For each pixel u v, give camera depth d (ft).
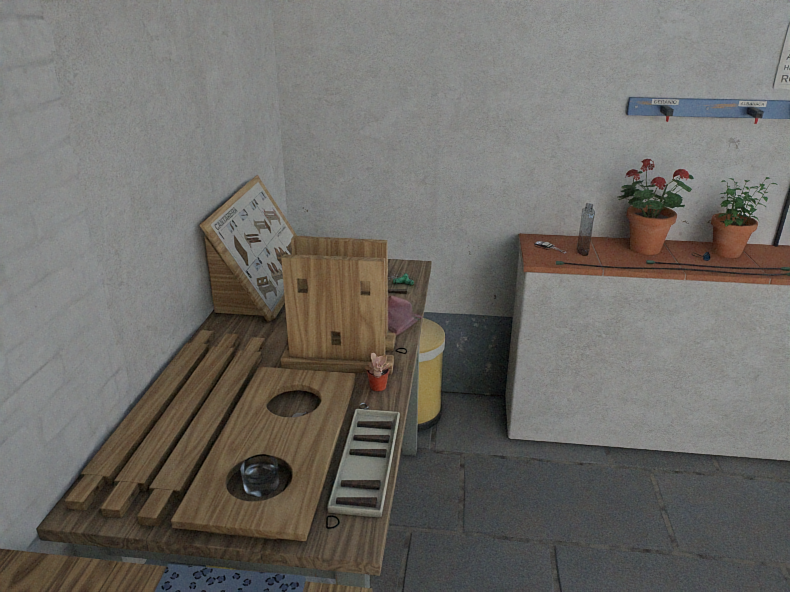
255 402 4.746
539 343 7.993
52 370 3.891
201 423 4.584
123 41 4.460
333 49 7.731
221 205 6.394
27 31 3.487
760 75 7.296
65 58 3.834
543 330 7.906
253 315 6.226
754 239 8.121
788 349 7.618
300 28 7.669
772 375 7.794
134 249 4.773
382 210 8.568
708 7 7.054
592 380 8.135
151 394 4.904
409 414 8.115
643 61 7.375
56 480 3.971
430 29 7.500
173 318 5.479
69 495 3.939
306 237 5.336
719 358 7.781
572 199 8.192
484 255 8.680
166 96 5.125
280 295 6.445
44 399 3.824
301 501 3.843
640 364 7.950
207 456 4.376
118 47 4.402
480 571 6.765
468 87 7.734
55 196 3.820
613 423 8.383
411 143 8.122
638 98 7.491
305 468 4.104
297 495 3.888
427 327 8.668
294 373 5.099
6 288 3.453
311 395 5.024
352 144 8.224
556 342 7.958
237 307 6.214
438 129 8.002
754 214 7.983
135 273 4.808
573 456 8.404
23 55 3.472
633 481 7.986
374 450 4.370
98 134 4.220
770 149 7.630
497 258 8.676
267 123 7.699
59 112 3.801
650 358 7.896
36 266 3.674
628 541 7.130
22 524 3.685
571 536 7.192
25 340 3.618
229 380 5.079
